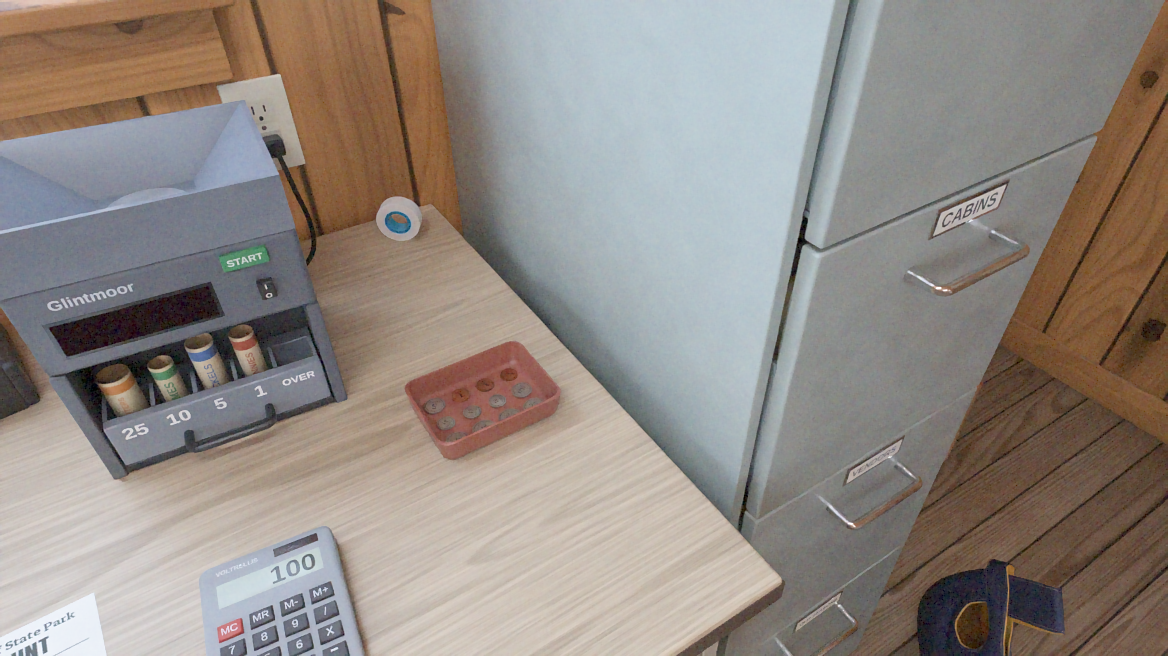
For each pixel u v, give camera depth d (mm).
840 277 537
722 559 597
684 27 517
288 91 867
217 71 801
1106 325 1690
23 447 694
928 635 1237
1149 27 588
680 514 631
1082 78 573
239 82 829
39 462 680
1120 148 1541
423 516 631
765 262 531
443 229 993
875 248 542
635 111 605
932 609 1232
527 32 715
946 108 492
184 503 643
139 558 601
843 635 996
